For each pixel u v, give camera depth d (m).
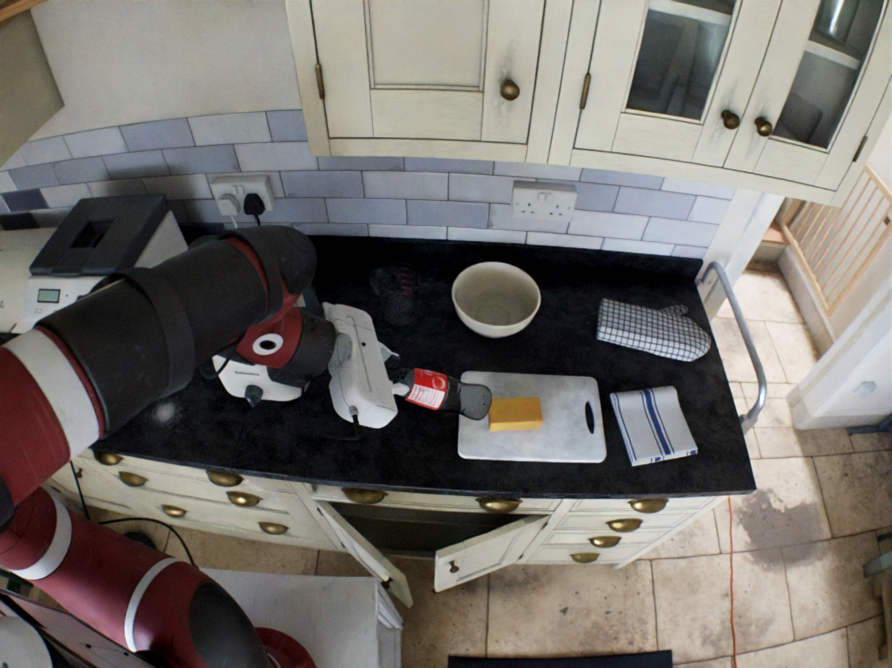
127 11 0.767
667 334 1.069
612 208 1.106
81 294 0.836
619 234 1.165
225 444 0.949
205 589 0.472
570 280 1.236
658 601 1.508
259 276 0.406
